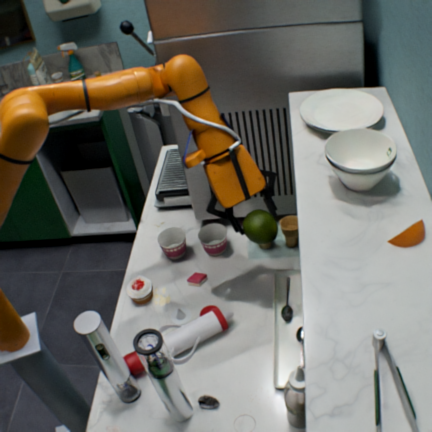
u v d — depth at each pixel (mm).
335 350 560
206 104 932
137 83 886
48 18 2301
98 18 2299
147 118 2007
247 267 1254
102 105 886
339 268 655
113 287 2481
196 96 917
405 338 554
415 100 771
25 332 1202
